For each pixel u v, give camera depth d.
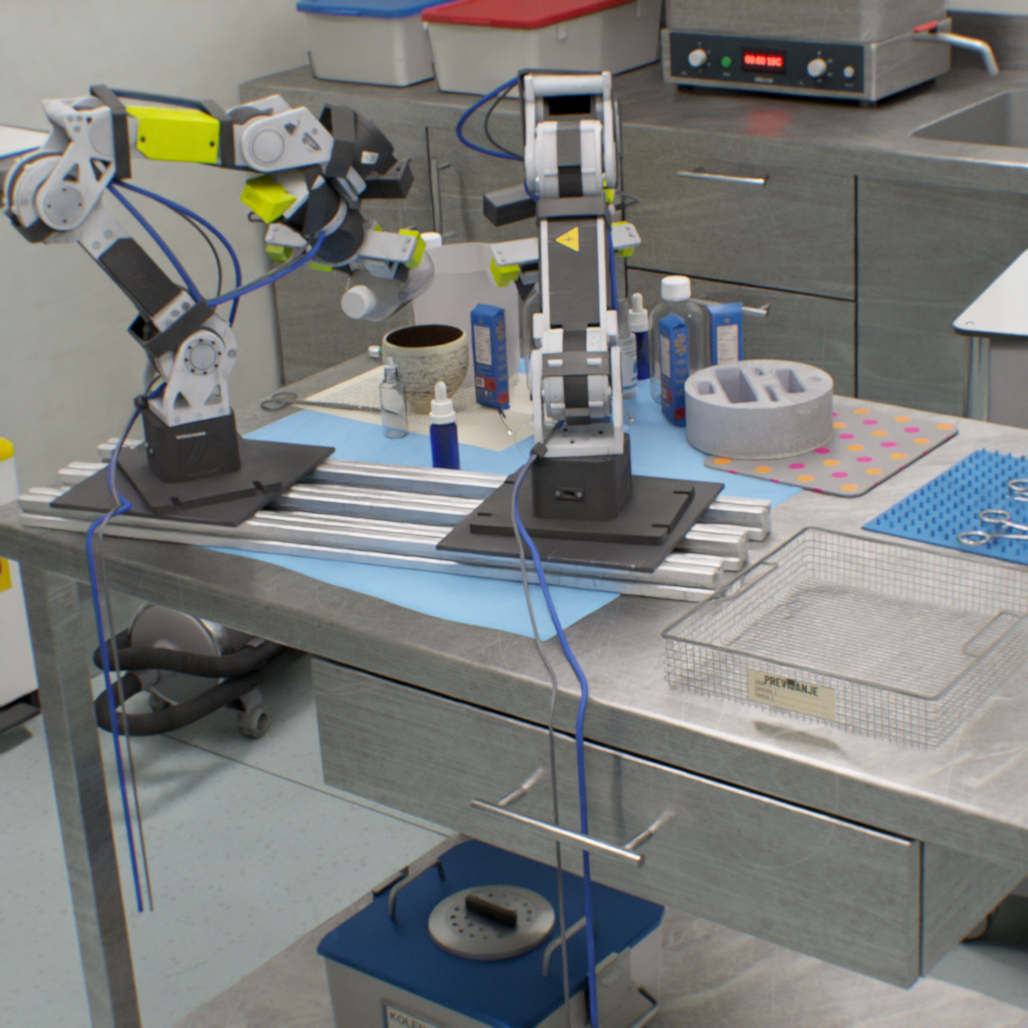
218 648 3.542
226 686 3.521
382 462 2.266
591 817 1.795
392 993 2.402
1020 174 3.282
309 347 4.414
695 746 1.697
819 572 1.928
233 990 2.587
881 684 1.632
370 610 1.928
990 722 1.672
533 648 1.838
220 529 2.070
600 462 1.945
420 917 2.494
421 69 4.118
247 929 3.121
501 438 2.310
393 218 4.153
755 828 1.687
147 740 3.675
